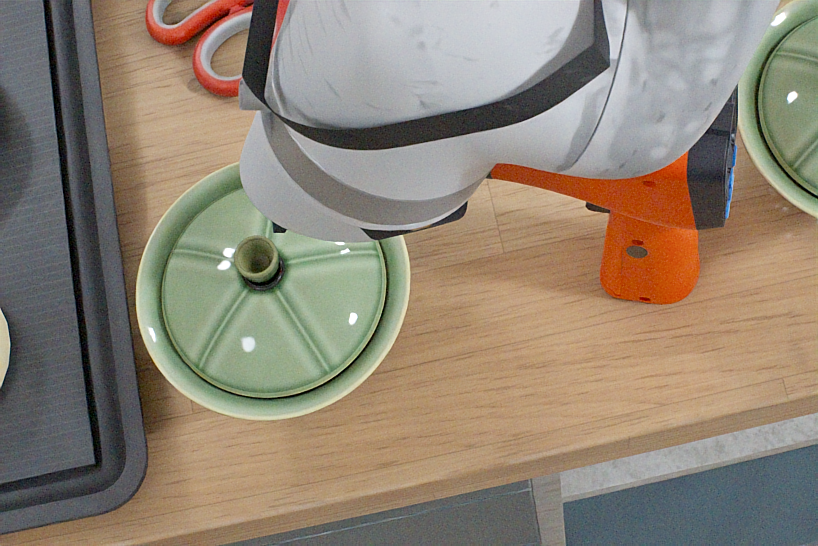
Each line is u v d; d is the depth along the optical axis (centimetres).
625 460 100.9
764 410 65.1
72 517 64.1
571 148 41.0
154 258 63.3
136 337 68.6
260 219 61.8
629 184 53.7
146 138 72.1
